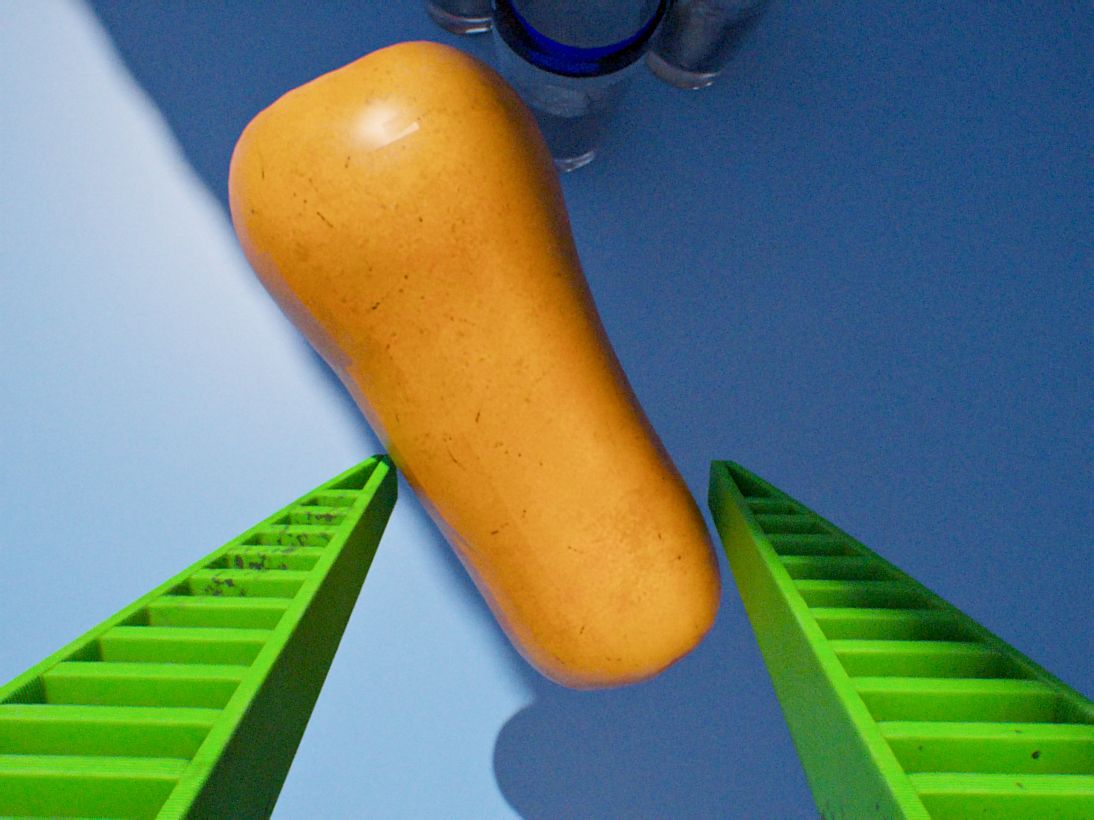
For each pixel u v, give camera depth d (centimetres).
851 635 11.5
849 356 53.4
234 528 48.6
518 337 14.1
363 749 47.1
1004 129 57.1
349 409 50.3
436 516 16.1
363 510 14.8
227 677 9.8
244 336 50.6
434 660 48.3
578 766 47.9
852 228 54.9
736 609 50.1
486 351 14.0
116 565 47.8
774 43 56.8
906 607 12.3
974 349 54.1
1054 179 56.7
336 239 13.0
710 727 48.8
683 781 48.2
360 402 15.4
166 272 50.9
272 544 13.9
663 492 15.8
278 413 50.0
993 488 52.6
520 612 16.0
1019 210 56.1
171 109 52.7
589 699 48.6
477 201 13.3
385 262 13.2
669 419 51.8
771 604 12.6
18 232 50.6
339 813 46.5
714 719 48.9
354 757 47.0
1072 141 57.3
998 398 53.7
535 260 14.1
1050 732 9.0
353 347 14.3
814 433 52.3
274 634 10.7
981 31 58.2
